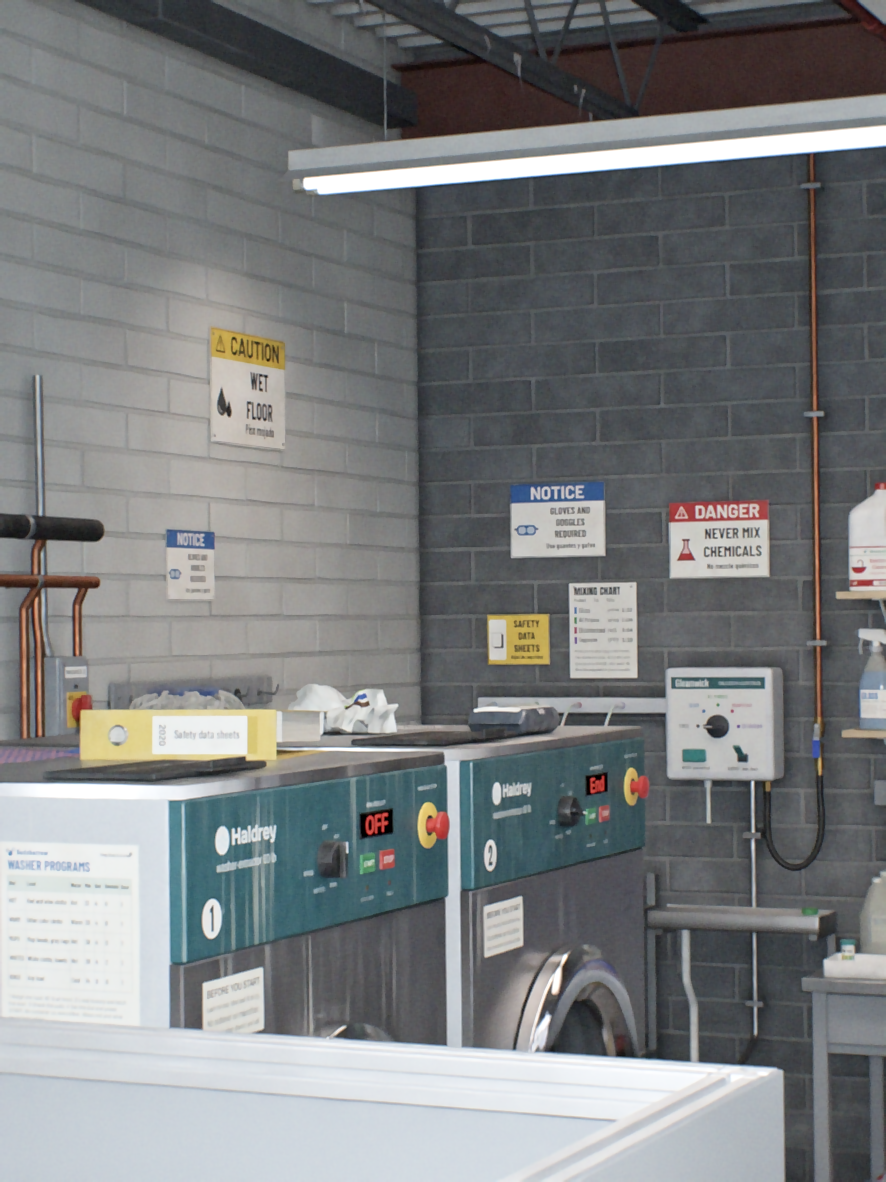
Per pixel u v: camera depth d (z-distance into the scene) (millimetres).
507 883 4360
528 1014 4404
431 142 6337
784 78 7212
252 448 6789
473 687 7700
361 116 7403
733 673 7239
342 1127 2078
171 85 6422
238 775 3517
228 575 6654
